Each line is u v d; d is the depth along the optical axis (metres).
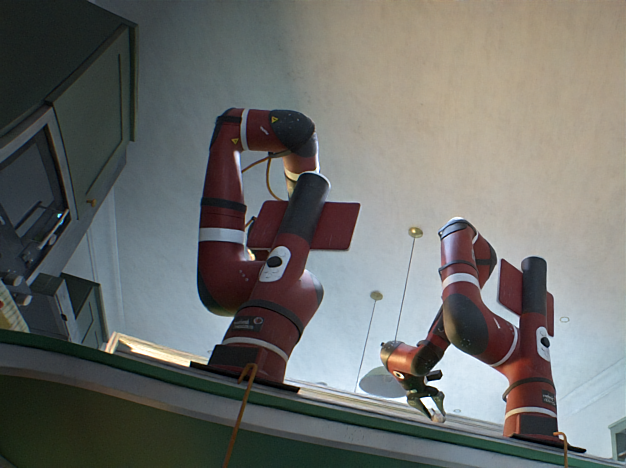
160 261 4.076
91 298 3.125
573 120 3.010
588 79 2.806
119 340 2.026
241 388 0.998
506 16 2.543
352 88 2.864
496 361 1.483
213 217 1.282
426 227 3.736
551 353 5.166
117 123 2.019
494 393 5.906
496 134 3.092
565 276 4.169
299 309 1.191
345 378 5.640
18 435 1.209
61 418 1.123
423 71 2.780
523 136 3.101
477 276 1.552
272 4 2.473
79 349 0.879
